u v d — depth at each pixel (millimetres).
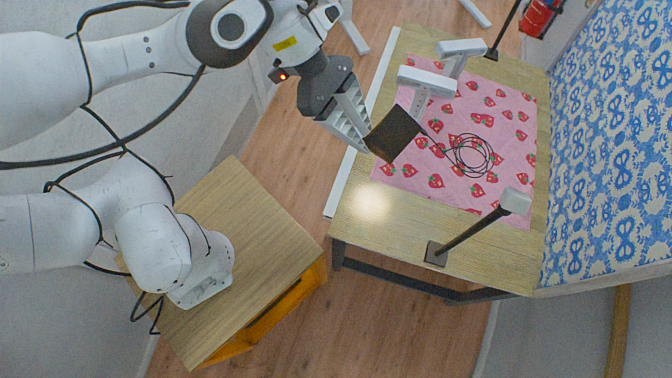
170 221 488
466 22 2229
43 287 674
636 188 532
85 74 300
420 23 2195
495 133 1001
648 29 555
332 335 1412
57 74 241
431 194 916
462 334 1412
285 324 1427
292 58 417
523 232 875
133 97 848
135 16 732
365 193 915
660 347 498
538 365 922
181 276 467
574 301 878
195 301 761
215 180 899
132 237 442
